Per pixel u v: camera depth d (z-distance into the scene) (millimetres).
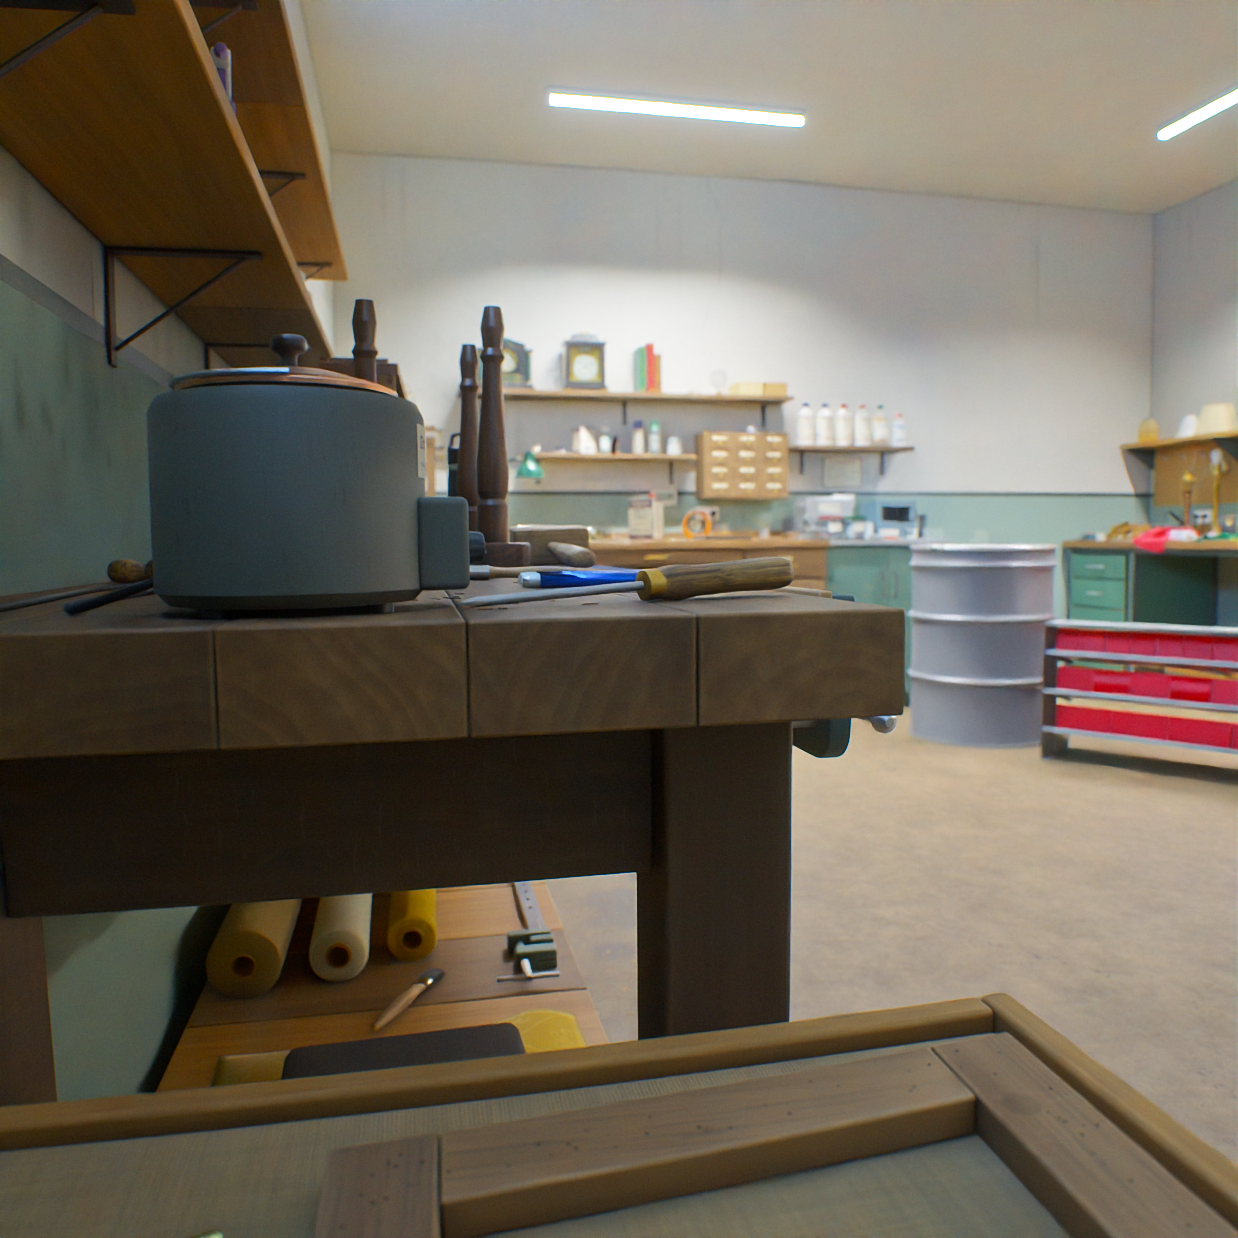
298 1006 1399
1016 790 3400
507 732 525
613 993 1907
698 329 5271
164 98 782
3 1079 559
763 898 645
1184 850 2711
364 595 547
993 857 2688
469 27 3651
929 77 4078
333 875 611
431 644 513
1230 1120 1437
